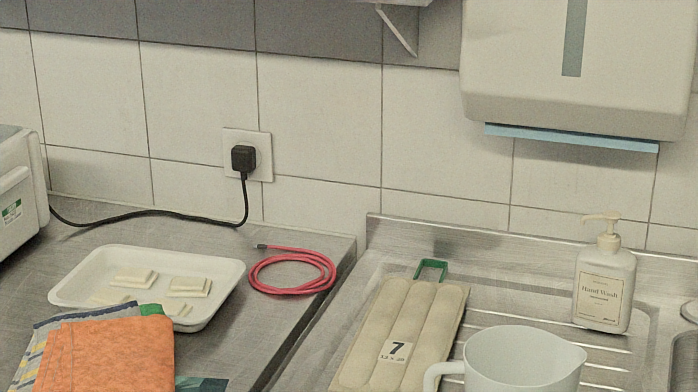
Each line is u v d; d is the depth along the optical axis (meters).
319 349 1.355
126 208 1.729
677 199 1.440
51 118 1.726
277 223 1.668
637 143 1.346
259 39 1.545
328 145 1.581
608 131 1.332
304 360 1.332
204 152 1.657
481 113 1.371
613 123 1.314
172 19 1.578
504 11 1.278
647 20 1.228
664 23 1.223
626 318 1.385
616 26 1.242
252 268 1.525
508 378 1.157
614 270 1.355
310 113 1.568
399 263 1.571
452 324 1.387
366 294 1.492
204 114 1.629
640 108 1.274
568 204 1.495
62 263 1.552
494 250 1.543
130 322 1.314
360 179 1.587
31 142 1.573
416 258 1.586
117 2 1.596
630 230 1.481
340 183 1.601
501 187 1.518
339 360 1.343
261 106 1.590
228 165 1.642
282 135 1.599
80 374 1.218
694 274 1.458
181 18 1.572
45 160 1.766
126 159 1.712
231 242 1.614
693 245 1.460
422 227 1.566
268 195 1.652
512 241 1.527
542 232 1.526
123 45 1.624
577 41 1.264
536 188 1.501
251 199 1.665
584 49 1.265
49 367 1.239
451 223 1.559
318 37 1.513
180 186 1.699
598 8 1.240
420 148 1.534
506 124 1.396
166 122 1.657
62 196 1.774
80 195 1.768
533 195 1.507
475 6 1.287
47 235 1.638
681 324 1.409
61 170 1.764
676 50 1.231
